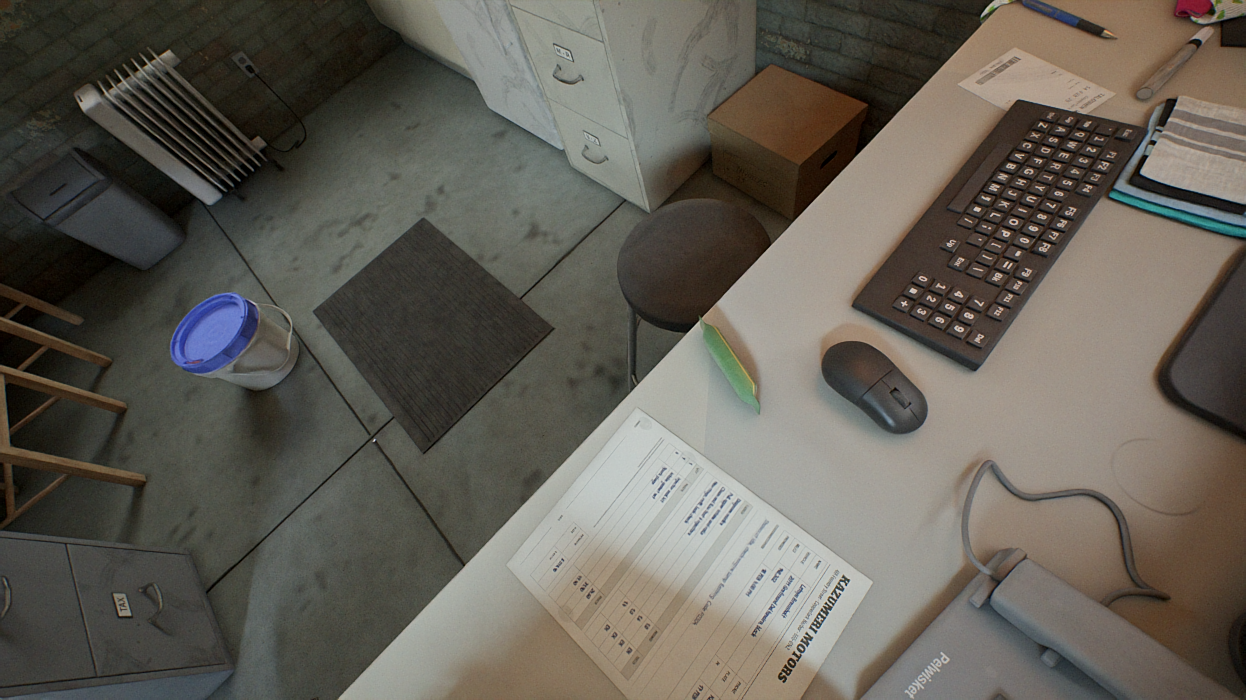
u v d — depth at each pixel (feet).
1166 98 1.966
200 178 7.744
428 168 7.632
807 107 5.309
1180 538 1.349
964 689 1.234
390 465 5.435
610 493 1.740
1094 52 2.144
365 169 7.974
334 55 8.925
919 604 1.409
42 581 4.054
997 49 2.271
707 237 3.357
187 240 8.166
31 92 6.765
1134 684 1.048
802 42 5.379
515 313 5.980
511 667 1.565
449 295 6.342
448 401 5.623
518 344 5.766
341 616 4.801
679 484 1.702
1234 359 1.474
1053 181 1.839
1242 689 1.197
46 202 6.839
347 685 4.505
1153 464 1.437
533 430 5.246
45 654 3.669
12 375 5.676
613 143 5.597
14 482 6.556
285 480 5.643
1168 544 1.349
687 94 5.446
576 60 4.910
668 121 5.477
